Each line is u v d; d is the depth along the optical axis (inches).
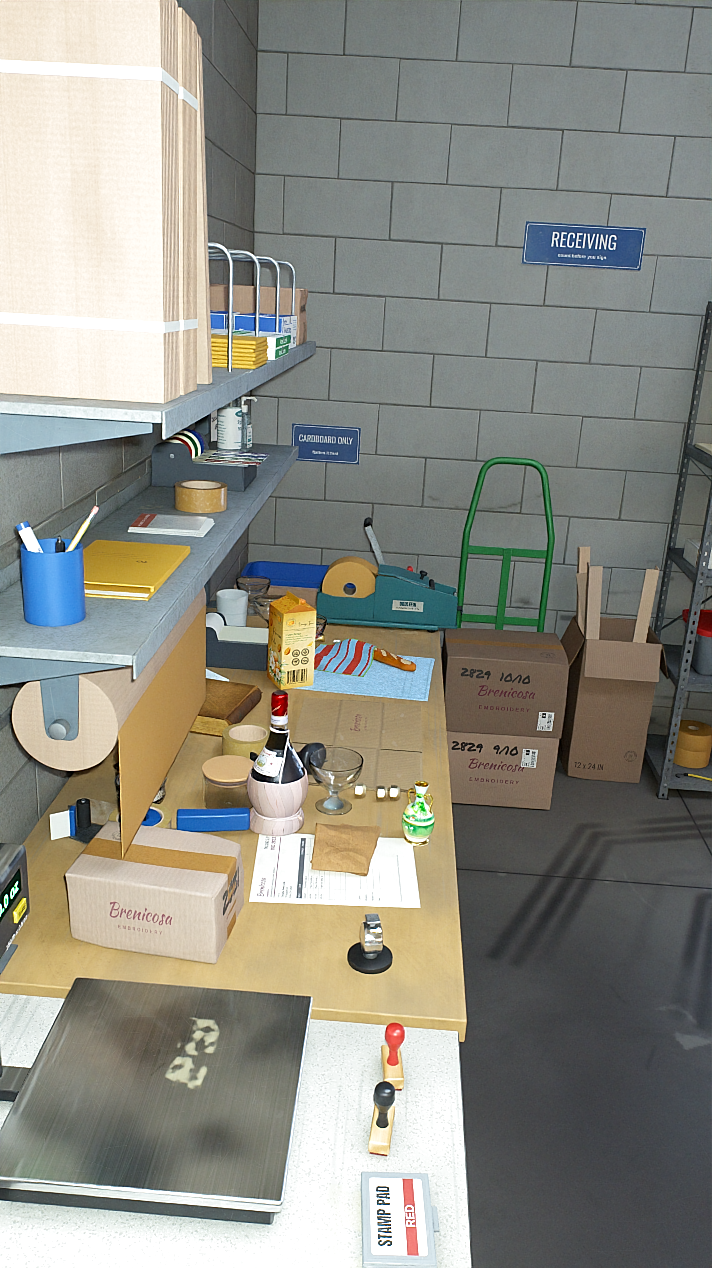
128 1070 46.04
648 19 136.42
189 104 47.72
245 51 131.75
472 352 152.24
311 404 156.13
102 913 56.89
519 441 156.25
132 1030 48.50
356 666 103.01
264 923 60.80
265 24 139.15
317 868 65.94
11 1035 50.70
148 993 51.08
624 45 137.59
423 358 152.89
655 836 143.81
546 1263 78.92
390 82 140.70
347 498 160.76
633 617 164.81
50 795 74.75
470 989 109.71
